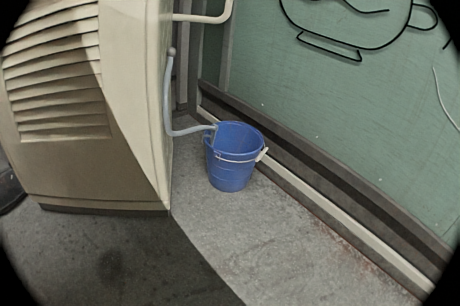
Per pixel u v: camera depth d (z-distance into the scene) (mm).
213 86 1094
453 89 309
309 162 811
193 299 519
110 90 431
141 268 572
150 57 408
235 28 860
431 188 426
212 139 805
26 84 359
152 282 541
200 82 1167
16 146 440
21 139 438
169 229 710
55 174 532
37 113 417
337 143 676
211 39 1010
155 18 362
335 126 664
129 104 461
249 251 674
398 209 518
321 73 640
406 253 527
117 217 710
